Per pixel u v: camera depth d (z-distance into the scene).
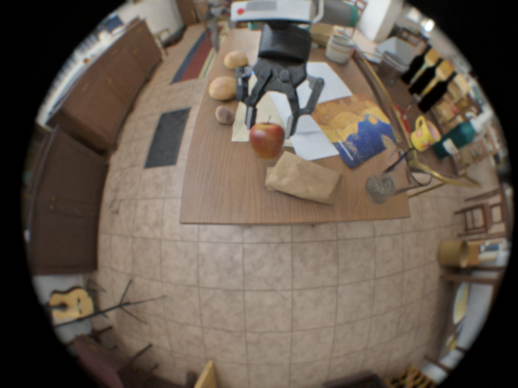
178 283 1.039
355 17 0.145
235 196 0.347
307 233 1.118
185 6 1.520
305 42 0.139
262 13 0.092
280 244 1.103
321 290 1.030
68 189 0.720
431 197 1.169
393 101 0.512
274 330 0.968
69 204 0.736
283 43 0.137
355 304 0.996
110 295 0.979
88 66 0.539
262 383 0.844
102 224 1.129
